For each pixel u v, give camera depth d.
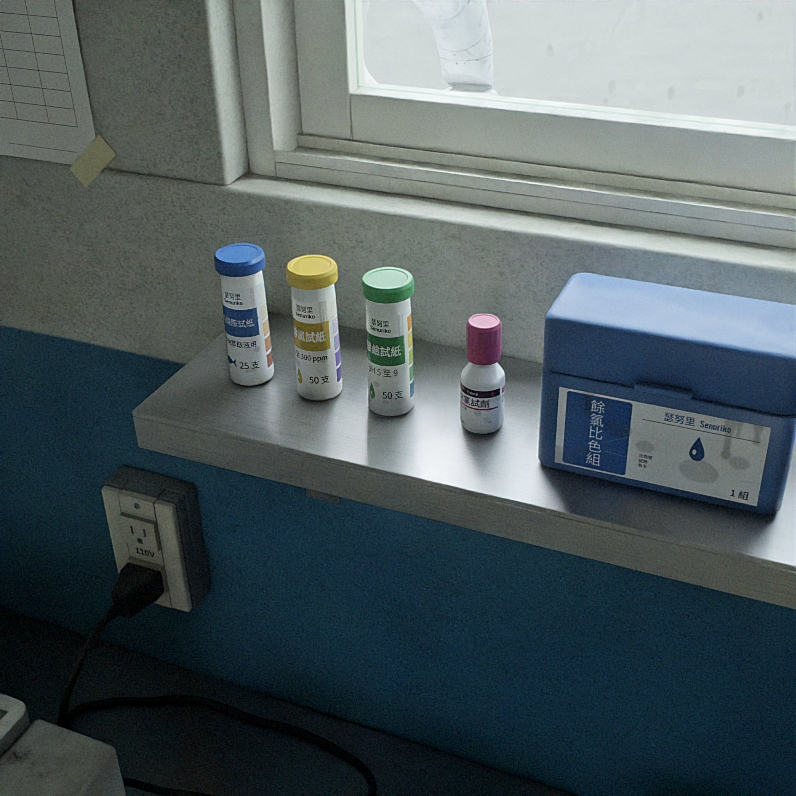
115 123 0.783
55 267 0.877
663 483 0.606
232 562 0.970
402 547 0.878
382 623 0.932
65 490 1.014
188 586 0.963
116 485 0.937
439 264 0.734
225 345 0.767
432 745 0.986
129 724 1.012
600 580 0.814
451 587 0.879
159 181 0.793
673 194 0.712
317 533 0.909
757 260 0.654
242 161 0.783
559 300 0.599
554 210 0.715
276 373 0.733
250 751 0.983
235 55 0.748
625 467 0.611
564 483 0.623
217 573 0.986
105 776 0.811
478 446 0.656
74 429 0.966
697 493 0.601
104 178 0.812
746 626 0.782
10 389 0.974
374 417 0.685
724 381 0.561
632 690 0.856
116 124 0.783
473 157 0.756
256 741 0.992
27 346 0.937
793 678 0.788
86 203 0.831
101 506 1.004
